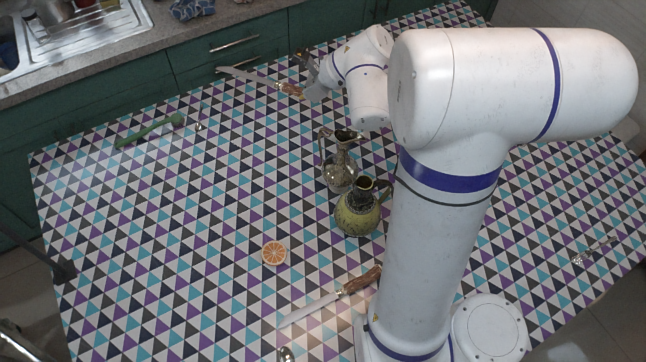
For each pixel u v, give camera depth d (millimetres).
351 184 1301
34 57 1304
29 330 1663
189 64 1550
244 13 1459
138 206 1229
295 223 1221
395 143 1396
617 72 410
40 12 1337
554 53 407
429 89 392
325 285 1123
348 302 1100
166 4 1464
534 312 1100
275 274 1134
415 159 484
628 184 1344
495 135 430
